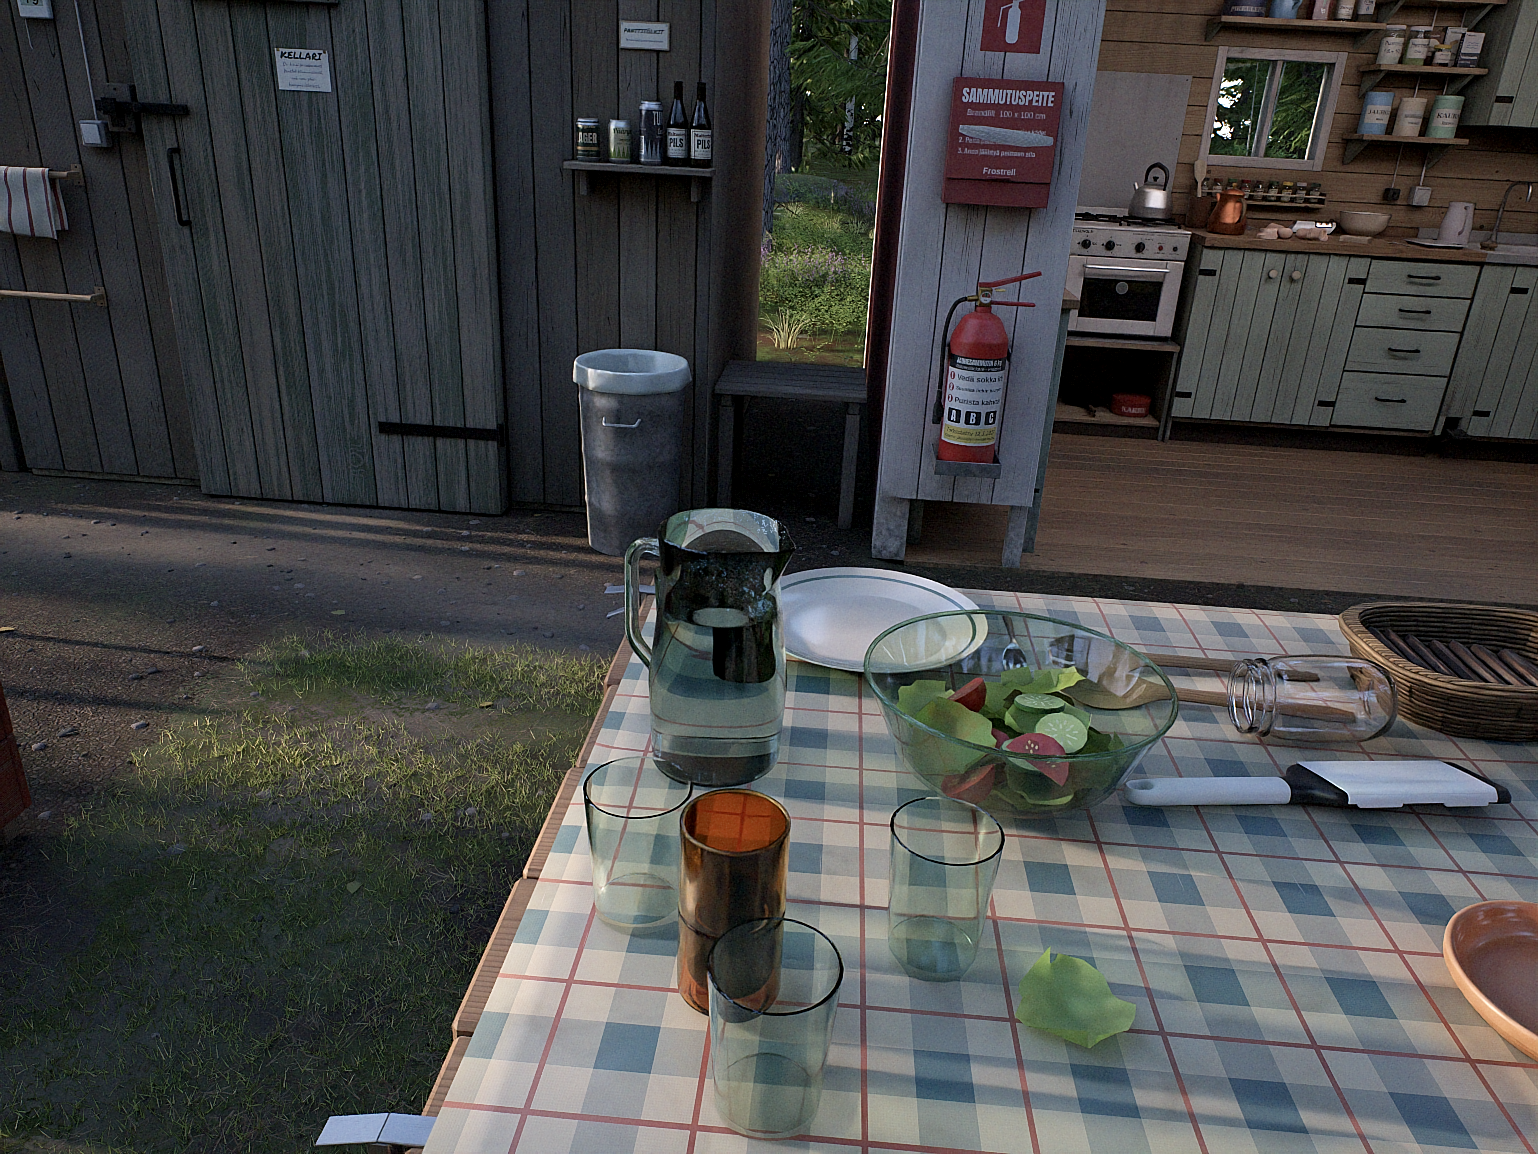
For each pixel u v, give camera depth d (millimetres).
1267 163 4869
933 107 2817
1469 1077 646
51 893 1804
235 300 3310
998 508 3866
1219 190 4879
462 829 2010
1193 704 1055
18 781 1901
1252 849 844
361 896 1835
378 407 3411
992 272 2965
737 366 3713
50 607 2778
